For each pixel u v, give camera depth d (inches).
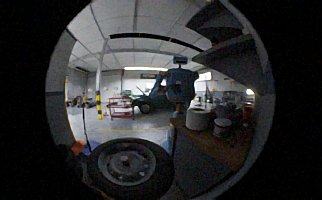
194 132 13.17
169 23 71.32
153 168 9.44
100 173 4.11
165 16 57.19
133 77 299.50
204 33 13.20
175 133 21.53
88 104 137.13
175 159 20.34
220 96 196.27
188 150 14.52
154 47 144.87
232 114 10.73
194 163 11.18
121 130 69.94
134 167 9.53
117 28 66.92
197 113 13.75
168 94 36.43
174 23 68.73
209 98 237.88
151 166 10.59
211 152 6.97
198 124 13.63
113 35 64.53
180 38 107.71
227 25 4.22
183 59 35.02
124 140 17.52
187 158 14.17
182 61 35.35
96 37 64.97
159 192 3.65
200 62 13.11
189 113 15.41
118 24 58.97
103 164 7.33
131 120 102.79
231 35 8.26
